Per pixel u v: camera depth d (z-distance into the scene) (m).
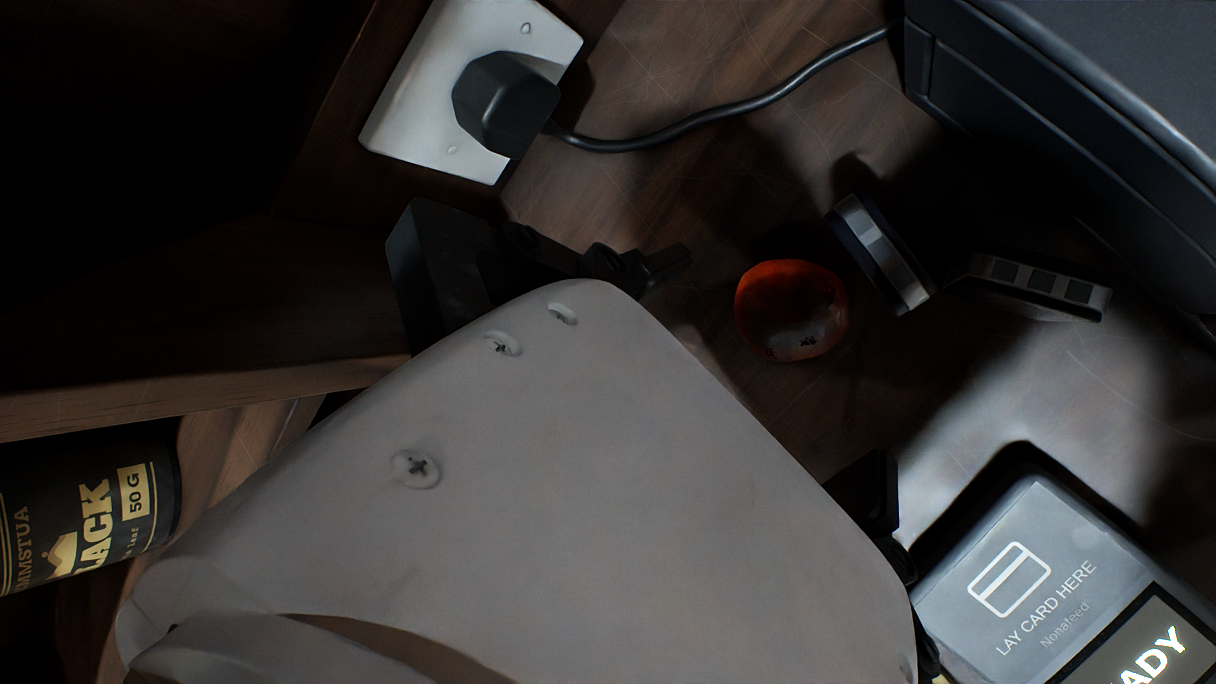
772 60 0.279
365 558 0.052
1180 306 0.202
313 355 0.189
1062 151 0.176
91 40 0.184
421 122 0.251
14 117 0.178
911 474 0.270
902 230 0.263
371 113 0.239
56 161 0.177
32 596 0.329
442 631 0.051
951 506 0.264
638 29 0.304
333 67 0.218
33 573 0.188
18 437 0.120
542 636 0.056
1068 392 0.242
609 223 0.320
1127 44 0.124
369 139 0.240
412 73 0.231
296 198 0.243
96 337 0.139
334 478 0.057
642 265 0.154
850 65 0.266
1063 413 0.243
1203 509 0.222
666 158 0.304
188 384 0.152
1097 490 0.240
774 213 0.285
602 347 0.101
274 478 0.055
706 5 0.289
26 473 0.183
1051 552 0.223
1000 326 0.251
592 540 0.068
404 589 0.052
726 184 0.293
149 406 0.146
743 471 0.102
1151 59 0.122
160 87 0.215
